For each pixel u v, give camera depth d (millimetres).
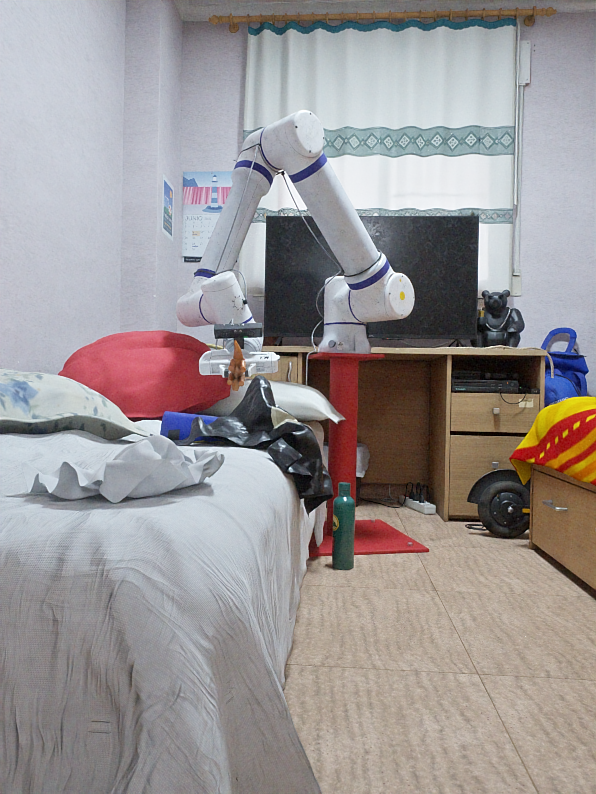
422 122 3069
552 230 3082
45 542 407
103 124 2611
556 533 1898
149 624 370
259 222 3088
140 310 2844
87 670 371
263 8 3155
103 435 1033
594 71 3067
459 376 2684
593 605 1578
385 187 3065
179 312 1781
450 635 1361
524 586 1726
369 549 2056
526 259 3092
